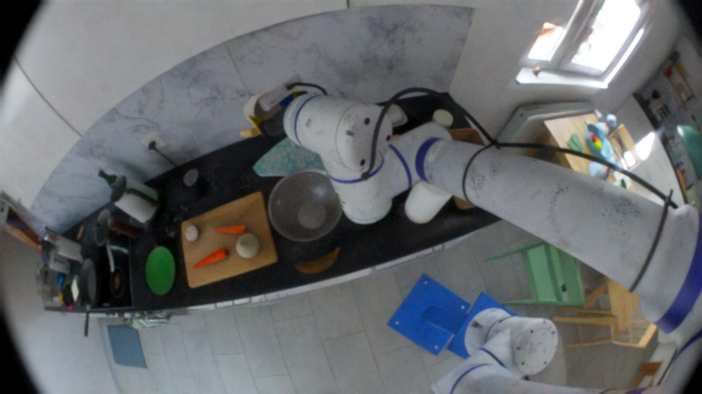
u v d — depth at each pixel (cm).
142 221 69.1
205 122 70.1
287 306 144.6
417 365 127.8
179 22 17.1
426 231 71.6
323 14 50.2
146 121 55.9
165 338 128.0
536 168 20.4
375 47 65.6
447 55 74.3
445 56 74.6
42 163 14.2
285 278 66.7
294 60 62.0
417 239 70.7
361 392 121.2
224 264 65.9
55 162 17.6
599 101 133.9
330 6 23.7
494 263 152.1
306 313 143.0
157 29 16.1
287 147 83.7
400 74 79.5
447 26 61.4
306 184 73.3
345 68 70.9
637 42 51.7
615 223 11.3
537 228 19.9
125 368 106.2
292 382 123.5
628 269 9.6
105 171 61.2
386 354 131.8
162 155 70.3
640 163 147.8
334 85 76.7
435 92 24.6
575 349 115.8
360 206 40.8
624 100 141.0
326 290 148.9
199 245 68.2
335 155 31.2
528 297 140.2
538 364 37.4
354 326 139.6
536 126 126.3
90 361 74.4
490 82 95.2
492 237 159.5
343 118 28.8
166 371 115.5
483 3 25.6
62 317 63.4
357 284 150.3
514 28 63.9
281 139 85.7
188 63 47.4
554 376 109.6
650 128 115.8
